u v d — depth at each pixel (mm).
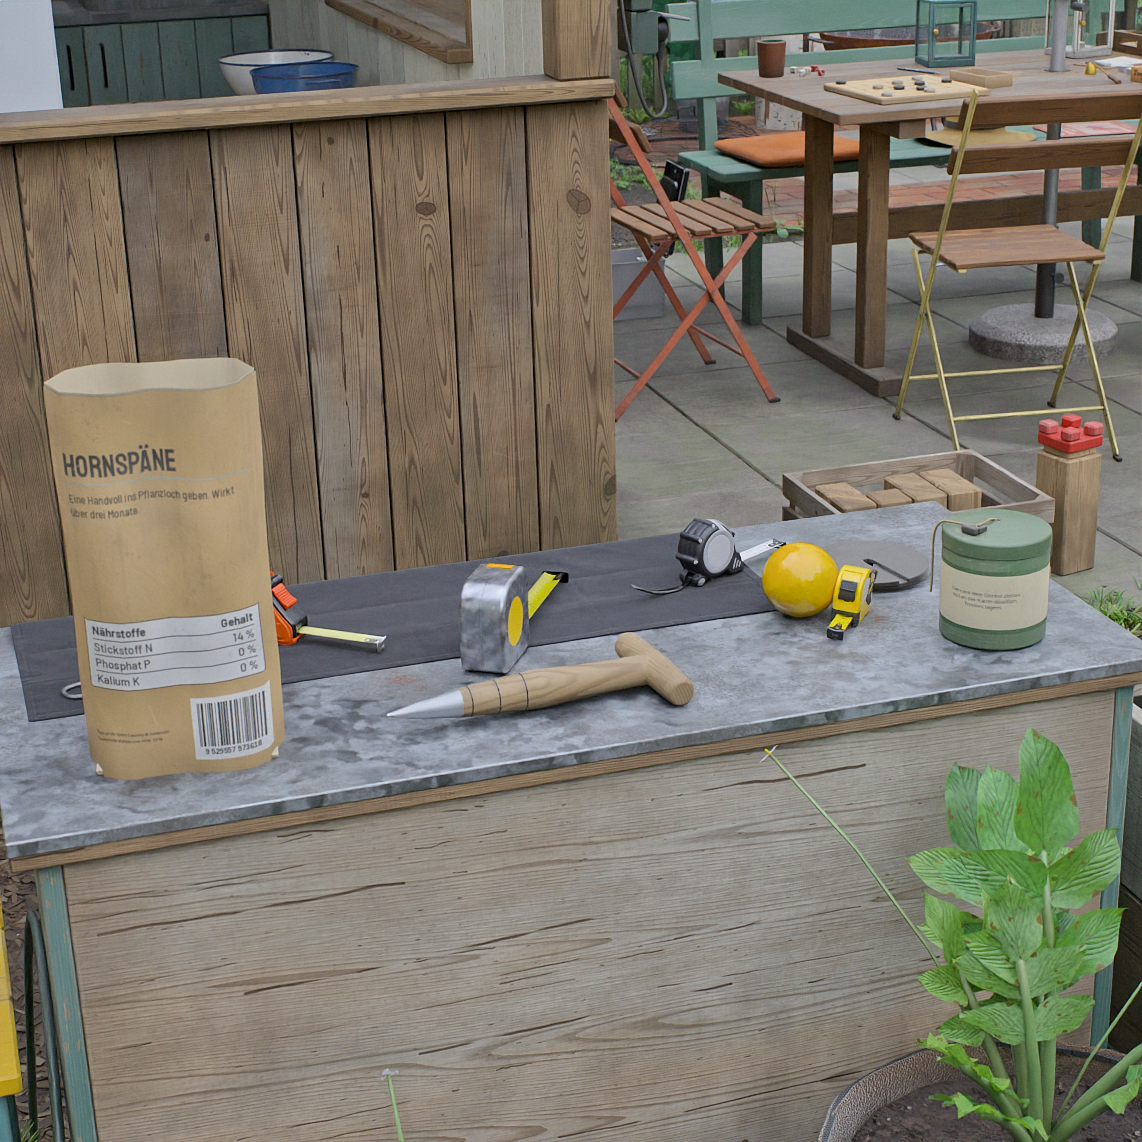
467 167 3351
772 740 1832
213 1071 1785
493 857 1797
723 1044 1940
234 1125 1809
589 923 1850
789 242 7035
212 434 1655
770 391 5279
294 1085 1814
